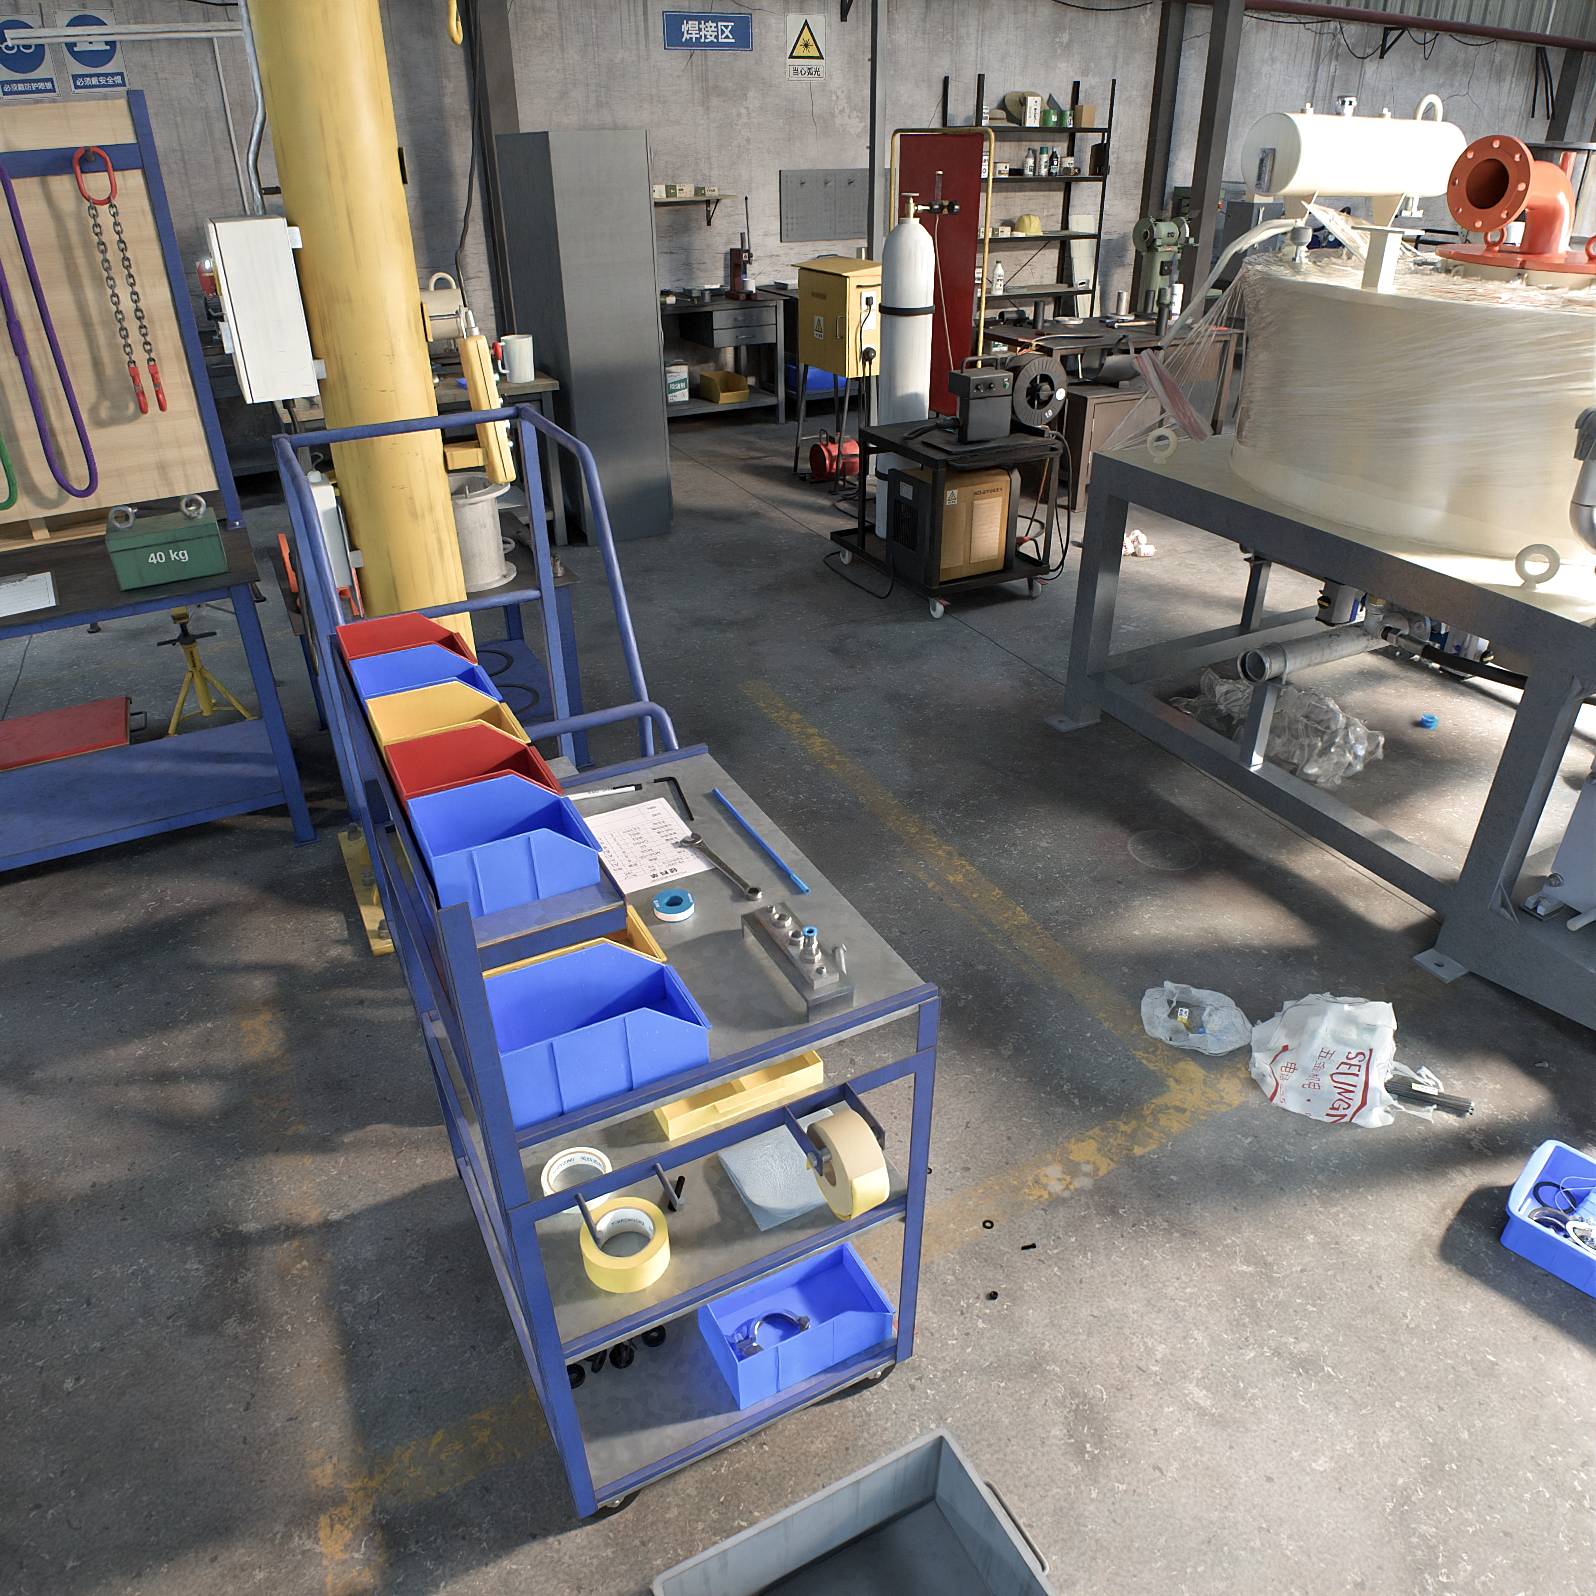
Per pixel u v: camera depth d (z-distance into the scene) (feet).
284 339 7.229
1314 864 10.036
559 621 10.861
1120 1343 6.072
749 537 18.154
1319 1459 5.472
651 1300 4.571
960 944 9.123
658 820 5.486
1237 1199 6.893
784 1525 4.660
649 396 17.174
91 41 17.066
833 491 20.189
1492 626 7.812
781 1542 4.724
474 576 10.480
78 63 18.115
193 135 19.397
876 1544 5.070
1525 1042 8.016
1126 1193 6.956
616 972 4.175
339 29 6.599
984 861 10.142
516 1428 5.689
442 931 3.180
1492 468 8.170
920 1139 4.738
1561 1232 6.549
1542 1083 7.659
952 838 10.473
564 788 5.755
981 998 8.556
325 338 7.497
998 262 26.716
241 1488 5.387
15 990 8.671
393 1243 6.677
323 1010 8.486
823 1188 4.219
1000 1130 7.422
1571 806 10.838
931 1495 5.209
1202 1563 5.067
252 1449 5.563
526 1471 5.495
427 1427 5.687
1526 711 7.736
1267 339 9.588
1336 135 9.884
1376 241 8.233
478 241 22.460
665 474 17.879
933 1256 6.587
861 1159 3.995
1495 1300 6.209
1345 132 9.938
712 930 4.737
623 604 6.457
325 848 10.421
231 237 6.822
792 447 23.253
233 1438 5.610
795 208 25.082
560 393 17.194
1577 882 8.145
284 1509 5.305
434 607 7.689
